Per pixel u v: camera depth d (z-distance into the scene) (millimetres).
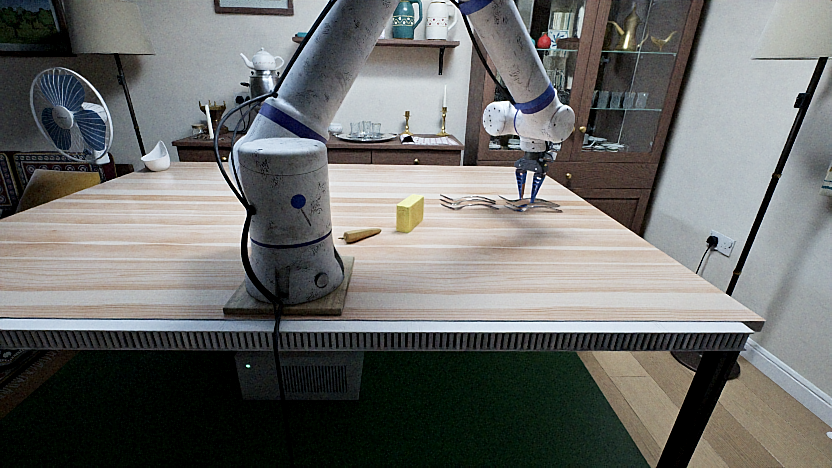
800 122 1289
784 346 1568
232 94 2356
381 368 1312
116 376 1249
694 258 2044
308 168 635
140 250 918
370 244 980
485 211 1245
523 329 663
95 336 645
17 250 903
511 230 1092
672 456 867
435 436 1067
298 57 789
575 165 2170
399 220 1053
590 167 2178
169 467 964
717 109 1902
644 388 1548
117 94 2330
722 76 1873
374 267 862
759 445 1310
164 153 1701
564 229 1108
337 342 661
